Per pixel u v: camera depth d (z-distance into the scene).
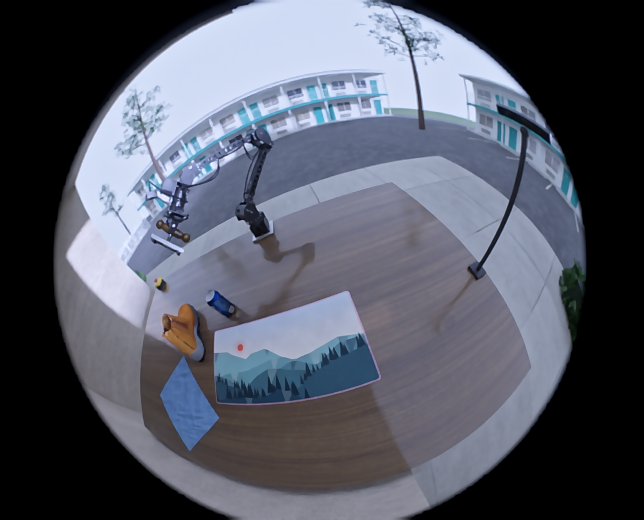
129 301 1.042
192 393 0.384
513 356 0.196
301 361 0.421
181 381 0.419
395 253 0.568
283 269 0.659
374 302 0.481
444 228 0.574
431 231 0.584
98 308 0.505
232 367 0.443
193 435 0.255
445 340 0.343
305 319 0.502
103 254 0.705
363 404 0.311
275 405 0.349
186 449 0.191
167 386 0.400
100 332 0.435
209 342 0.523
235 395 0.377
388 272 0.530
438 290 0.438
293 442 0.267
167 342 0.562
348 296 0.514
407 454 0.175
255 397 0.369
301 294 0.566
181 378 0.428
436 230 0.580
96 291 0.525
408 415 0.255
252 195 0.722
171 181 0.369
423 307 0.424
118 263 0.962
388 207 0.737
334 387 0.356
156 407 0.311
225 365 0.450
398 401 0.290
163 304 0.756
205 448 0.224
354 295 0.514
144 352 0.543
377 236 0.640
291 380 0.391
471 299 0.377
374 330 0.429
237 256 0.800
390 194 0.803
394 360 0.362
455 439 0.143
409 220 0.651
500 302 0.320
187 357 0.493
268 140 0.656
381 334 0.417
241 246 0.845
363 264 0.577
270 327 0.511
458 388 0.245
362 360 0.385
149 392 0.365
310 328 0.480
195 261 0.916
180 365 0.470
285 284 0.610
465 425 0.158
